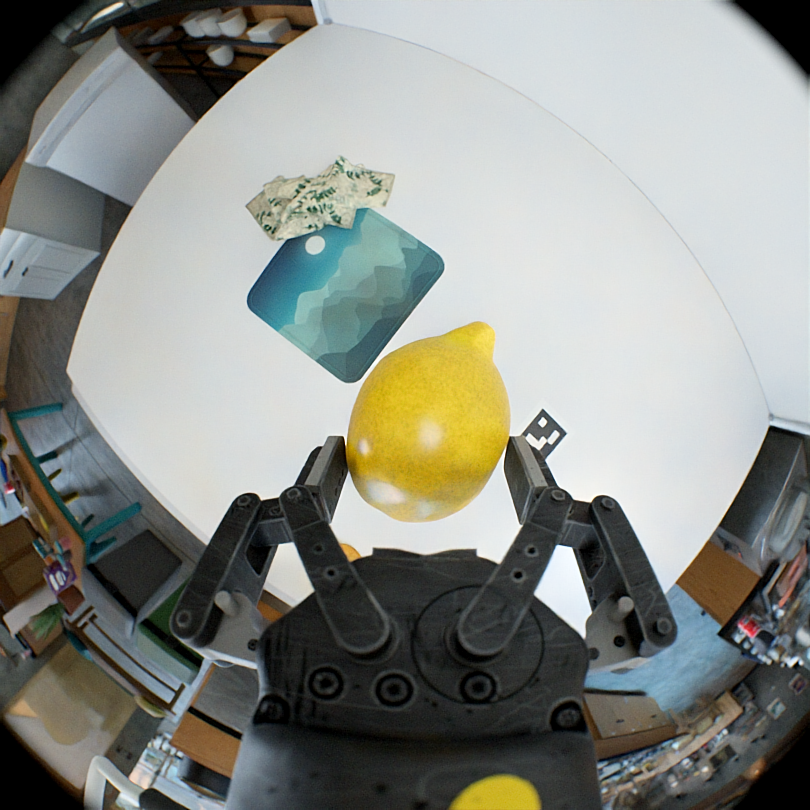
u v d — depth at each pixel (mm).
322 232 439
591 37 170
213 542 77
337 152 416
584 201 427
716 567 800
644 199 419
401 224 440
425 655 52
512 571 65
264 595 1431
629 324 462
